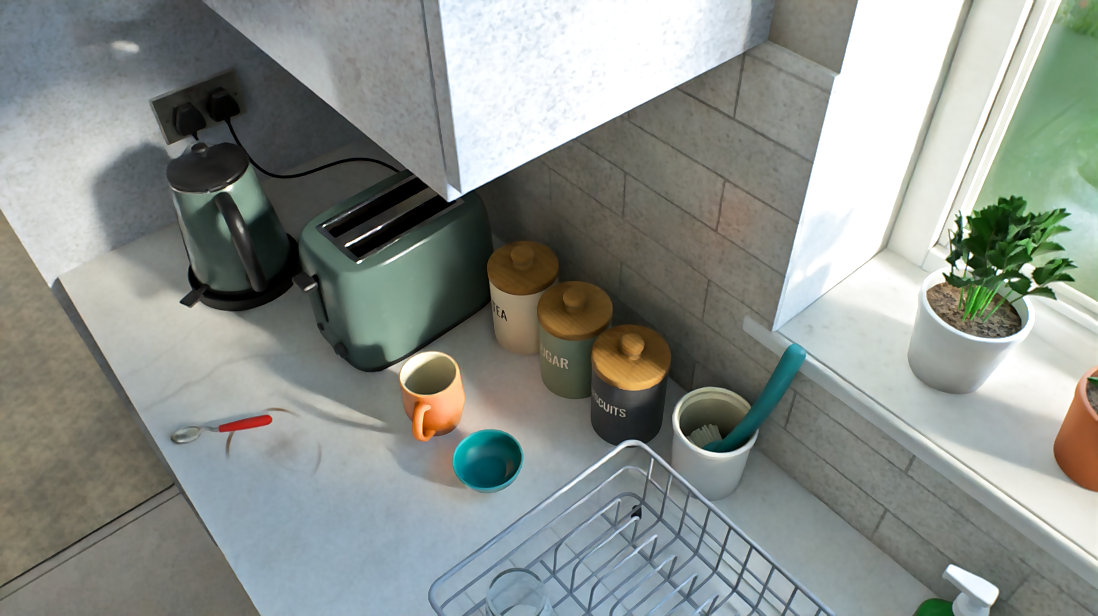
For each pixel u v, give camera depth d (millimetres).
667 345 1041
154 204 1409
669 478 939
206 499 1060
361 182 1518
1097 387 739
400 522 1032
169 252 1396
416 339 1201
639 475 1071
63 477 2153
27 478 2152
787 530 1011
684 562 961
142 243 1414
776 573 973
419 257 1119
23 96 1179
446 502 1050
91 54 1209
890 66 775
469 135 583
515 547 1004
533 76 592
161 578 1956
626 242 1101
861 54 724
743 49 744
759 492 1049
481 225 1180
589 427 1126
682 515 953
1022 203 758
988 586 783
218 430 1127
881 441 896
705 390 1026
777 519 1022
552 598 958
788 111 776
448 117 567
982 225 769
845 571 972
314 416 1149
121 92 1268
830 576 968
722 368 1068
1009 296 864
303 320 1278
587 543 1006
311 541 1016
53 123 1227
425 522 1031
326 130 1556
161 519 2067
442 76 545
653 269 1082
